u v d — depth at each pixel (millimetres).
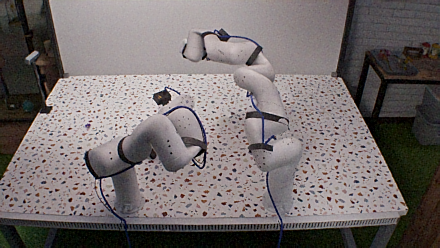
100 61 2216
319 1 2023
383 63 2653
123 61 2222
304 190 1535
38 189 1505
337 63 2262
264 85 1299
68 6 1997
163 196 1500
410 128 3222
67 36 2107
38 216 1393
